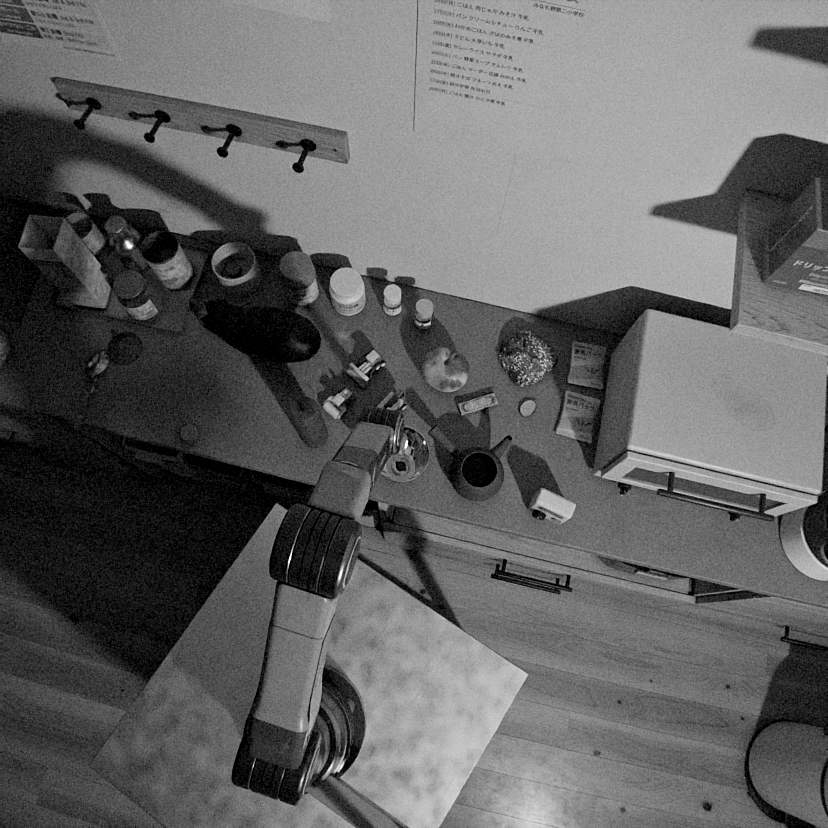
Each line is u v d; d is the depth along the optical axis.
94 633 2.010
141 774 1.136
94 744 1.908
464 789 1.895
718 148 0.864
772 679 2.004
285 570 0.650
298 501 2.000
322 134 1.013
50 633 2.006
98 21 0.908
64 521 2.118
